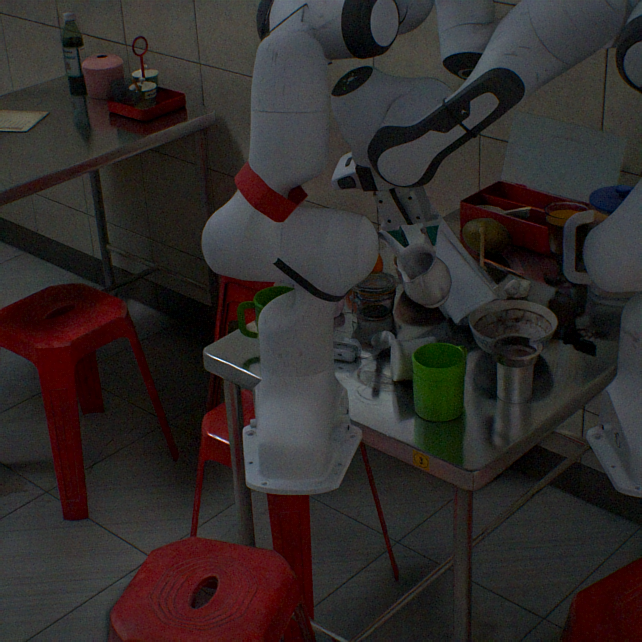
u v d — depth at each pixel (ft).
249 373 7.013
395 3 5.719
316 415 6.062
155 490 10.189
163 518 9.860
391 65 9.420
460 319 7.211
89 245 13.309
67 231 13.501
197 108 10.977
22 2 12.400
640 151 8.233
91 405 11.194
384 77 5.883
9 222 14.282
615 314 7.407
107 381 11.724
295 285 5.848
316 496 10.023
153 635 6.602
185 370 11.834
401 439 6.370
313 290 5.794
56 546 9.616
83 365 10.877
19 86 13.031
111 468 10.489
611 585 6.786
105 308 9.874
